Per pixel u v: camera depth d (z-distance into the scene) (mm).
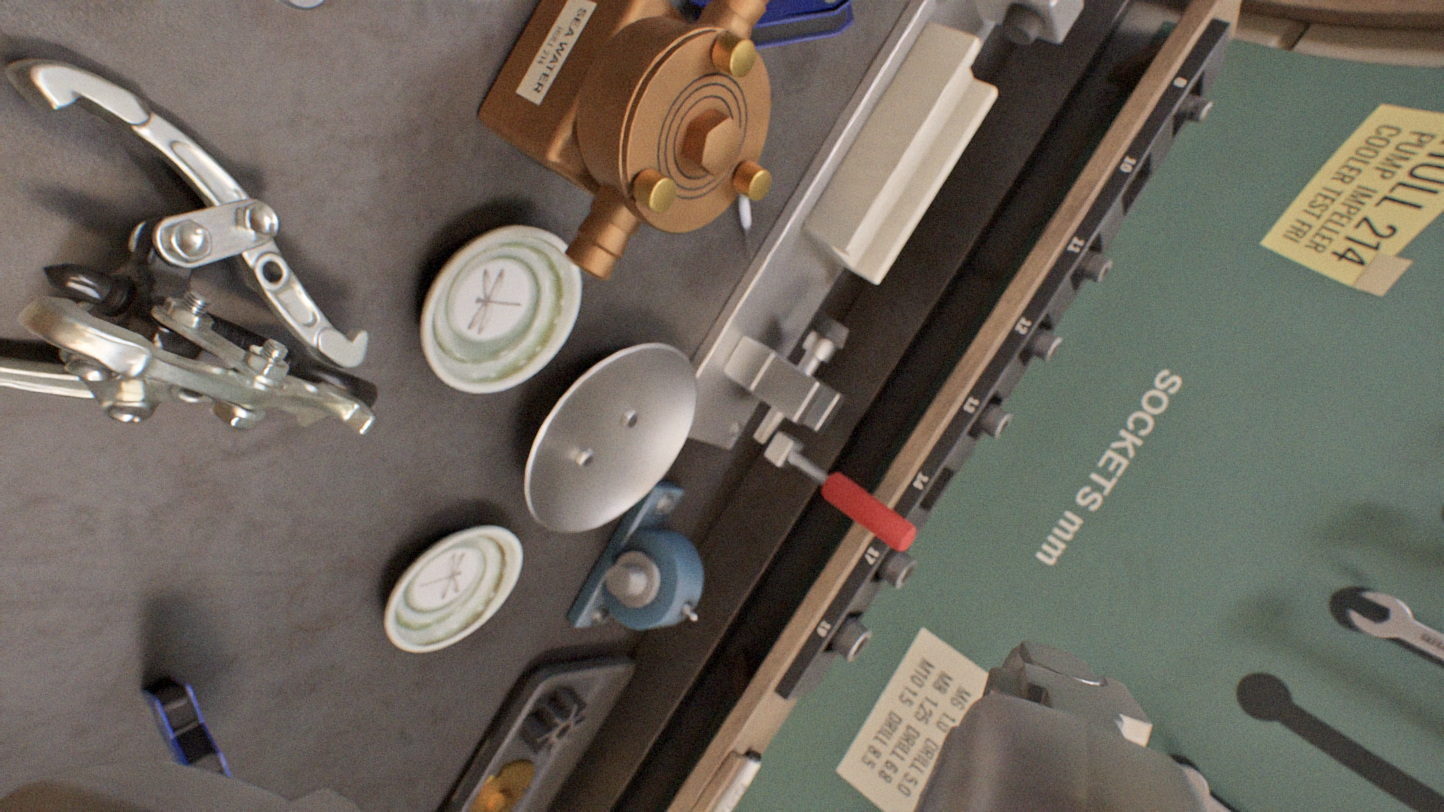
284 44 302
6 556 331
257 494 396
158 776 96
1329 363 592
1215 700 590
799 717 738
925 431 631
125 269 274
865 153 591
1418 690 543
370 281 382
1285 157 628
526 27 369
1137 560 631
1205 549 610
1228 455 613
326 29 310
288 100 313
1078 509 657
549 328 463
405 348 417
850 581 649
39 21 260
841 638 659
